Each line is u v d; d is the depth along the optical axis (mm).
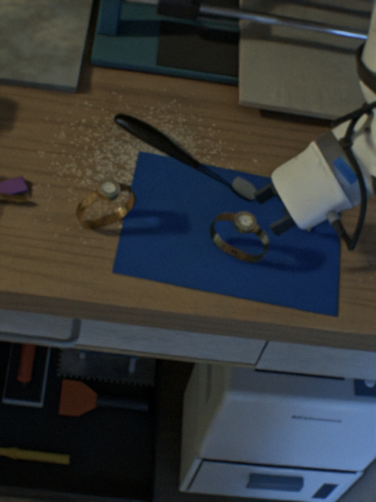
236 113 1024
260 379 1257
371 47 708
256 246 915
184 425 1642
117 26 1031
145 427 1682
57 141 955
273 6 1108
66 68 1006
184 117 1007
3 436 1622
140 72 1038
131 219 909
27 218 890
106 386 1719
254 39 1063
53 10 1062
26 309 865
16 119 964
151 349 987
